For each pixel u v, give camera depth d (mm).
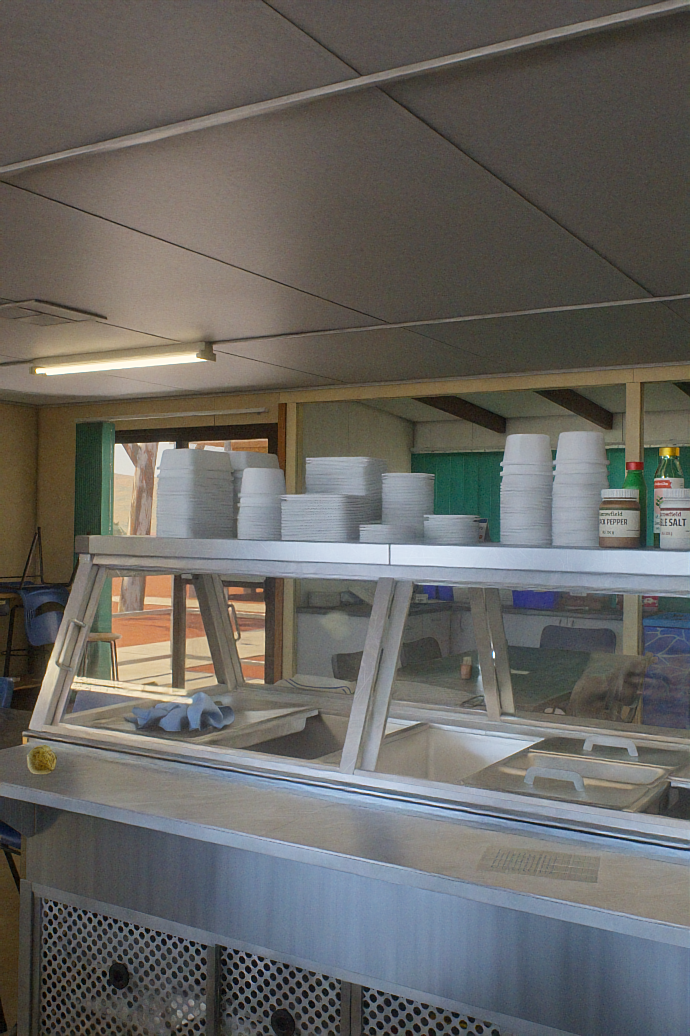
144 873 2197
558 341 5069
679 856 1617
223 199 2927
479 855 1615
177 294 4157
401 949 1871
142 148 2537
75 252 3530
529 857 1608
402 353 5498
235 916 2069
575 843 1683
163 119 2351
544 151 2517
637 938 1649
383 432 7968
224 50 2003
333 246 3404
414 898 1859
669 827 1644
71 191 2876
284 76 2116
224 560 2319
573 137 2424
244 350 5479
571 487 2121
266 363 5889
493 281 3855
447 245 3371
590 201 2896
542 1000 1730
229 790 1984
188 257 3574
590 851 1643
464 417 7362
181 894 2143
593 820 1706
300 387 6889
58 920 2347
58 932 2346
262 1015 2070
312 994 2009
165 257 3579
